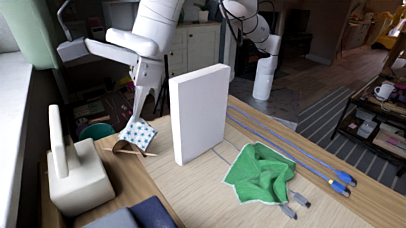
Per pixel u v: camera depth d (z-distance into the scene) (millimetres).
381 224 303
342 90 2656
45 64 664
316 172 397
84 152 338
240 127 538
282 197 337
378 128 1630
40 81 906
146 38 296
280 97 1063
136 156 433
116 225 201
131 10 1786
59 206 269
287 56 3378
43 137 606
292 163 420
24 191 332
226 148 465
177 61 2137
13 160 260
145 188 363
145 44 269
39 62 649
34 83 753
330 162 430
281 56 3346
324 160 436
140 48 272
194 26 2031
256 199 347
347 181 377
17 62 652
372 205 334
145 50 272
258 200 346
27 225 297
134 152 426
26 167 381
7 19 574
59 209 273
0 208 200
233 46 2406
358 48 5564
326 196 352
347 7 3047
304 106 2204
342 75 3233
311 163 428
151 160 423
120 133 493
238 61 2698
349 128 1617
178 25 1947
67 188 271
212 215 321
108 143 464
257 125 549
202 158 435
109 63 1998
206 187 370
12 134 309
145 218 229
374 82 1777
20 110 375
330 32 3413
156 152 445
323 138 1707
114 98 1280
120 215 211
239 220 314
